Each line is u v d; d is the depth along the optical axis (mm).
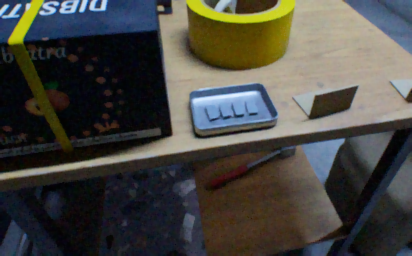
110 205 821
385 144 795
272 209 820
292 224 788
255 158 952
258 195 852
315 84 499
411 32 2041
